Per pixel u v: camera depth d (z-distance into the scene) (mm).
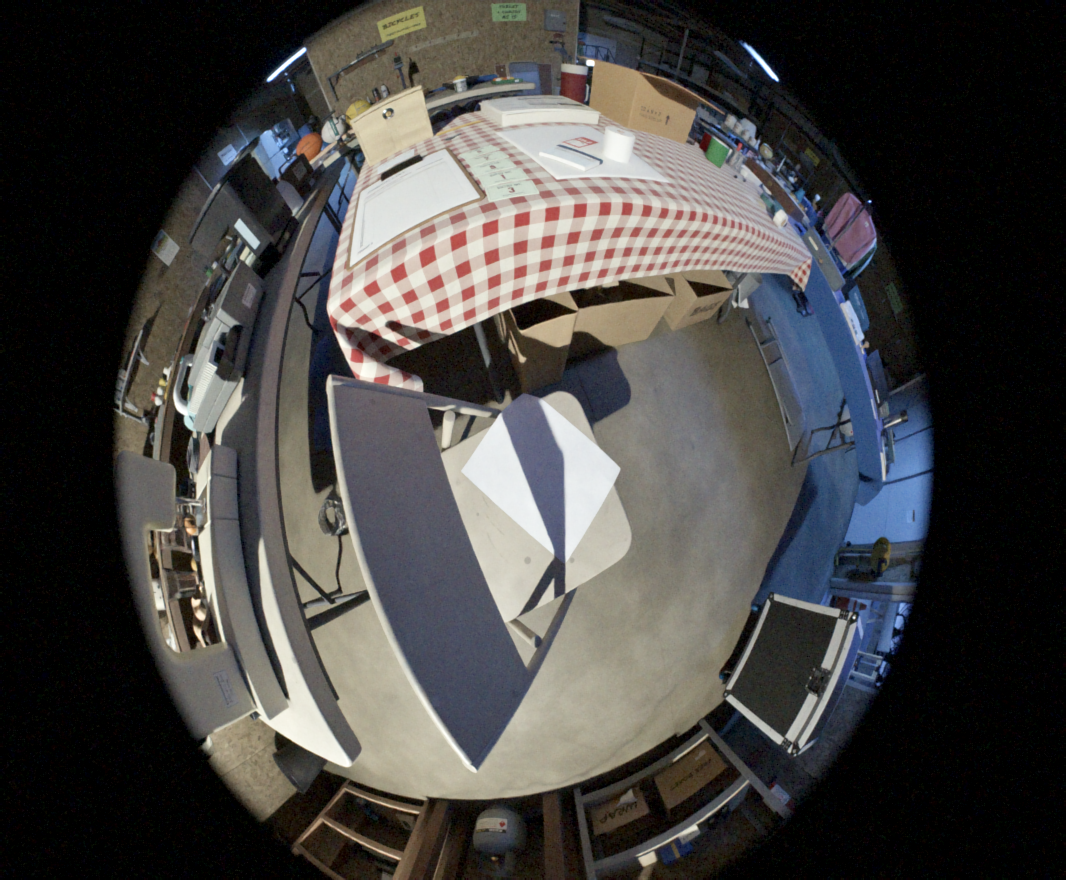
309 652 182
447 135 323
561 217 252
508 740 720
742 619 756
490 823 440
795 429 885
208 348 145
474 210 238
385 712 736
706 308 892
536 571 462
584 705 749
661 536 865
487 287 330
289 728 116
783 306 1092
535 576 460
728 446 913
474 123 334
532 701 763
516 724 739
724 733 588
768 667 425
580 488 485
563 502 482
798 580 736
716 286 884
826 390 950
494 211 236
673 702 710
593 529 472
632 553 861
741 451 906
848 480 780
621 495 902
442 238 233
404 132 283
